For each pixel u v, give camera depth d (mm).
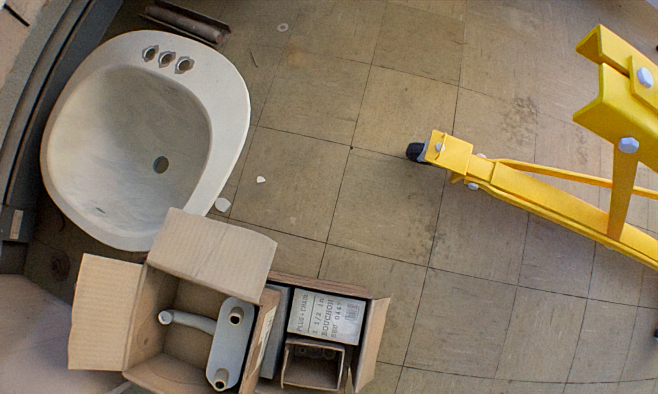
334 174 698
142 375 373
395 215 682
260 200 690
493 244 669
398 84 735
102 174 640
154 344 443
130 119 674
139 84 603
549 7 790
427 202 686
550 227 673
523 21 776
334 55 750
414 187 692
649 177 693
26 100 552
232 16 779
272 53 754
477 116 721
